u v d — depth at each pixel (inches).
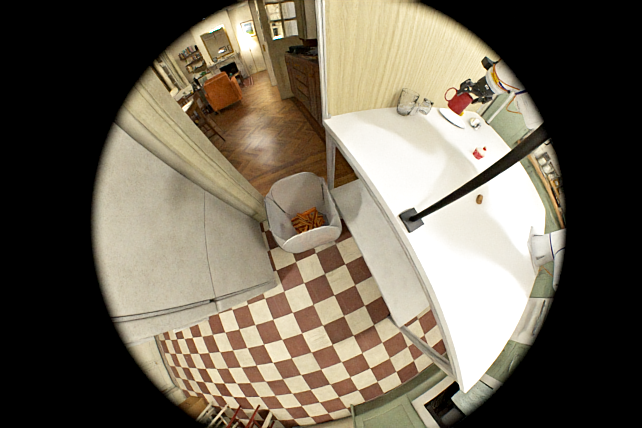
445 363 10.93
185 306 9.69
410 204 13.37
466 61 9.22
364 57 10.67
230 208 29.06
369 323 34.73
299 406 23.36
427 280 11.04
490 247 11.33
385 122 18.47
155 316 5.47
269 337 33.13
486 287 9.73
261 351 31.21
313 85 38.61
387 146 16.35
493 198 13.86
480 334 7.81
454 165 15.66
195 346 28.63
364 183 16.97
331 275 39.92
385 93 17.22
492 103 23.97
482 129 22.22
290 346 32.35
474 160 16.54
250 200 32.48
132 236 5.76
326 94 14.42
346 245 42.98
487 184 14.77
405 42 8.35
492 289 9.51
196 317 10.12
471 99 9.77
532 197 14.61
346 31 7.03
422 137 17.50
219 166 19.62
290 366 29.78
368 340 32.83
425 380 22.42
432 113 21.20
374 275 31.33
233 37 60.55
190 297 10.76
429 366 26.96
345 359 30.82
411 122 18.94
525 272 9.20
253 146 60.12
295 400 24.42
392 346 31.58
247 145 60.77
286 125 65.18
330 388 26.79
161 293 7.27
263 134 63.28
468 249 11.47
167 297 7.77
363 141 16.61
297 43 43.53
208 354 28.31
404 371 27.66
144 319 4.17
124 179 5.03
